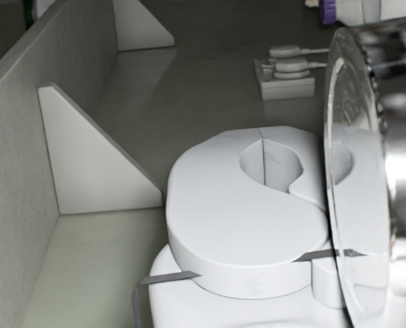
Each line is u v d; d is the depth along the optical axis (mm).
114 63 1427
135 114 1129
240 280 189
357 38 131
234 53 1415
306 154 247
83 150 789
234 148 261
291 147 256
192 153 260
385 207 118
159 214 807
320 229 200
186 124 1066
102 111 1157
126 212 818
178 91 1218
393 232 117
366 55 126
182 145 991
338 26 1557
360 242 145
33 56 758
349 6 957
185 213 216
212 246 197
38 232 718
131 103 1181
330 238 196
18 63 694
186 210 217
